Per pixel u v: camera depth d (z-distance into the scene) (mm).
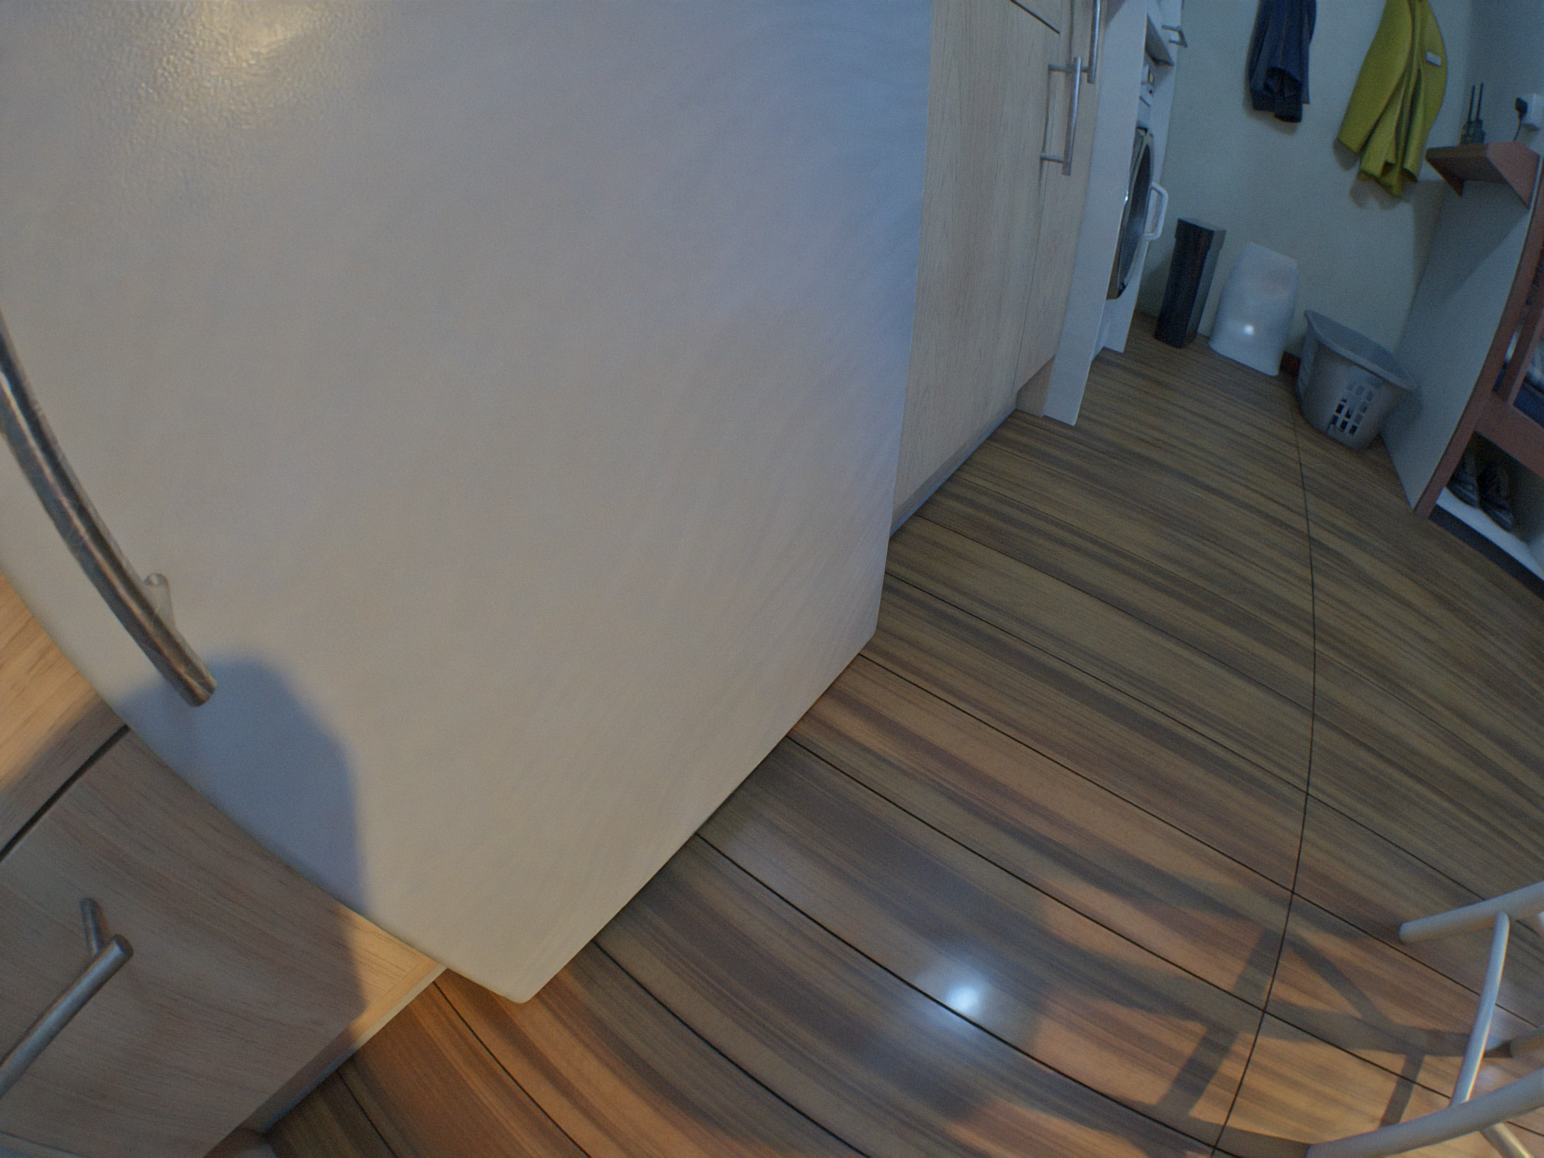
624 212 214
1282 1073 341
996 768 631
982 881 541
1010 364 857
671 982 484
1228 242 1507
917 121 333
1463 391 788
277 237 119
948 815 595
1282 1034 369
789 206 286
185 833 186
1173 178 1502
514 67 145
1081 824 574
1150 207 1221
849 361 405
